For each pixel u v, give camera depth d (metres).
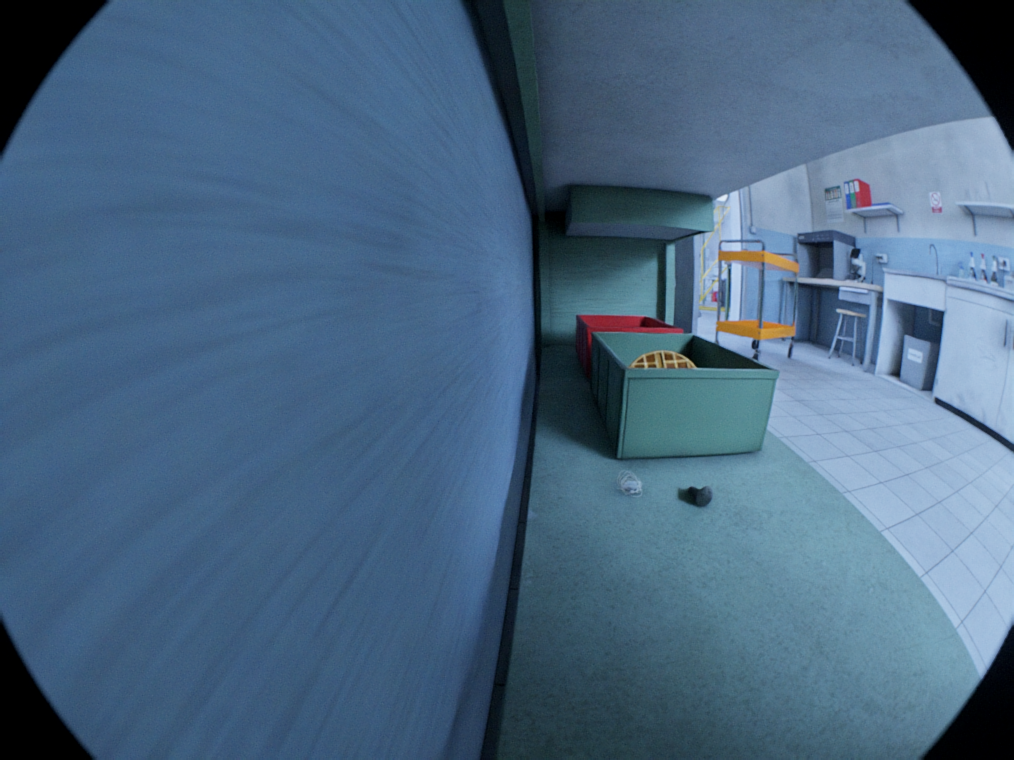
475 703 0.254
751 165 0.578
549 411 0.811
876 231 1.696
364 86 0.087
